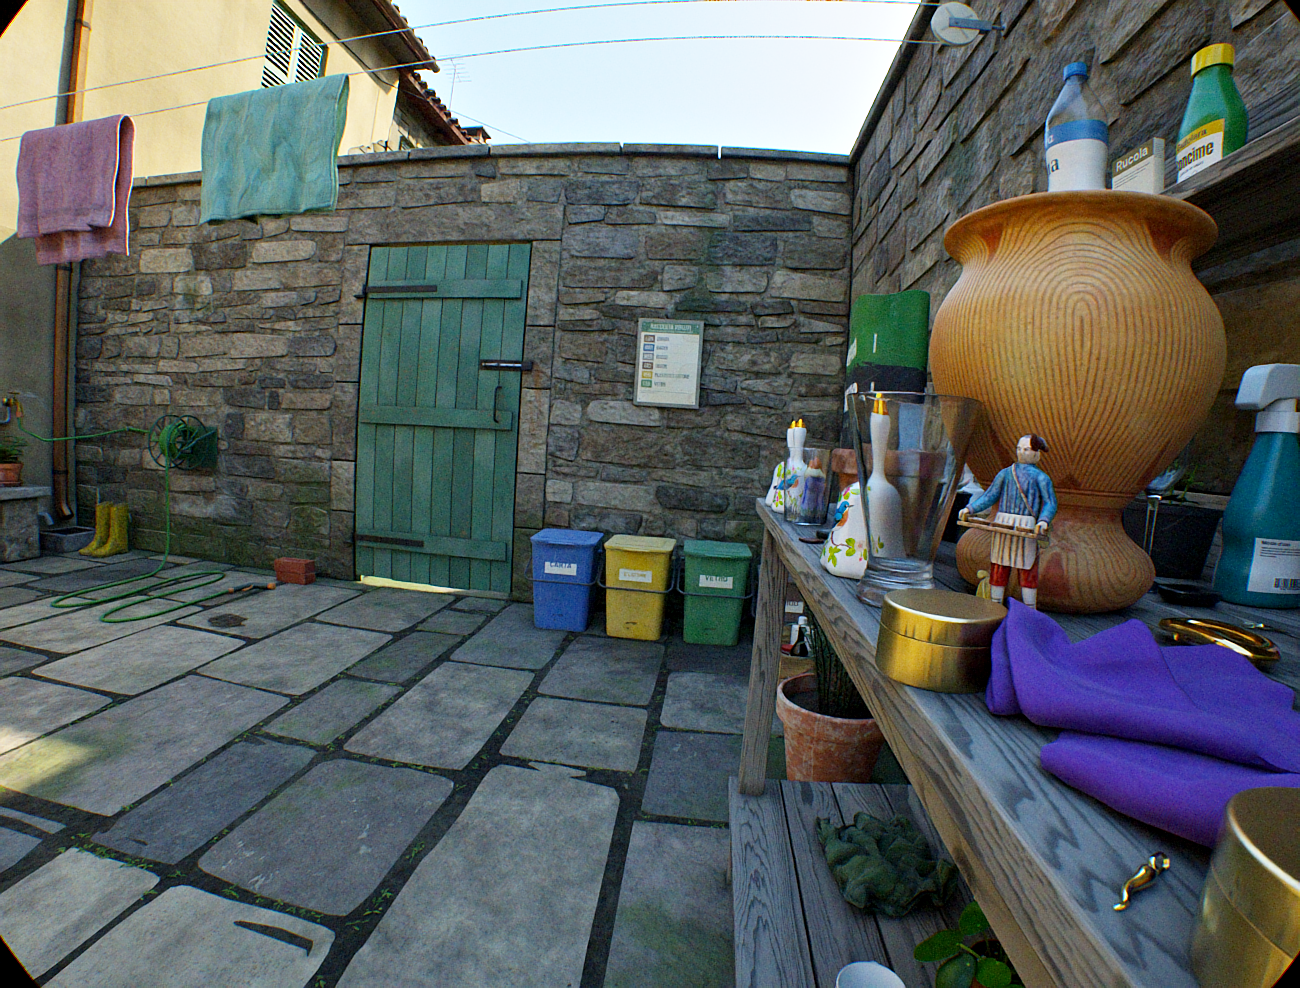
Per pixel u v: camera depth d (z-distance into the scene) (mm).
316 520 3436
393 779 1504
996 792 173
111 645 2053
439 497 3353
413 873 1154
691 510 3240
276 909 985
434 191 3222
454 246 3237
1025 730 216
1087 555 379
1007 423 390
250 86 4714
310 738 1645
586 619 2927
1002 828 159
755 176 3063
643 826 1415
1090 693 213
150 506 3560
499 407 3282
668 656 2667
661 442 3218
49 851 1018
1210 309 332
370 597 3162
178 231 3395
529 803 1475
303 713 1790
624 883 1198
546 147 3115
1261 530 421
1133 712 191
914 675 262
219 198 1429
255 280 3364
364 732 1733
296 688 1960
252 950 884
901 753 357
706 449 3201
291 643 2366
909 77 2009
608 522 3272
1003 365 379
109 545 3353
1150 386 331
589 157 3141
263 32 4741
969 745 205
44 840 1043
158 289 3442
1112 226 345
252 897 1003
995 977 588
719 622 2841
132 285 3459
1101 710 196
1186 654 291
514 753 1725
